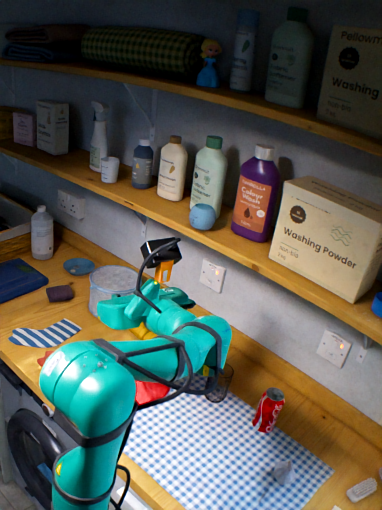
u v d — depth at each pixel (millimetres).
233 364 1398
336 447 1129
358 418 1146
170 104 1305
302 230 939
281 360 1322
